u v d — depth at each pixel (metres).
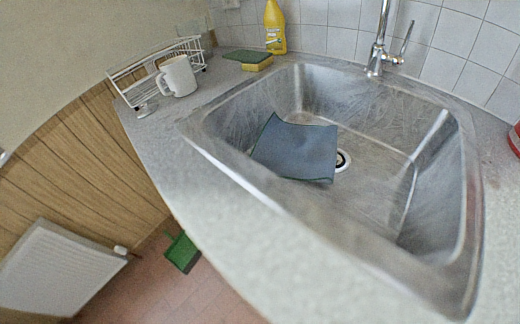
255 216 0.190
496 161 0.174
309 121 0.555
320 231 0.166
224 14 0.649
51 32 0.287
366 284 0.127
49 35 0.287
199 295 0.823
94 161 0.610
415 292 0.108
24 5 0.172
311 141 0.489
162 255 0.995
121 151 0.703
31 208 0.406
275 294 0.135
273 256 0.159
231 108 0.392
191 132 0.308
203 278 0.889
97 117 0.556
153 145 0.305
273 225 0.181
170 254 0.995
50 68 0.338
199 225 0.190
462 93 0.291
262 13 0.542
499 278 0.084
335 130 0.490
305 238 0.167
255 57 0.472
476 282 0.091
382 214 0.325
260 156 0.477
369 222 0.319
